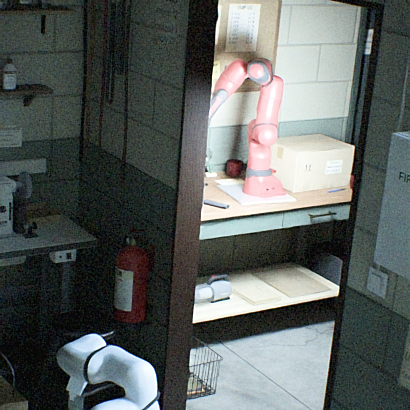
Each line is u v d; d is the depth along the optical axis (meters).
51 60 4.811
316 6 5.508
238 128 5.509
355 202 3.290
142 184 4.533
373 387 3.339
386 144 3.143
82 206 5.103
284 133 5.685
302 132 5.750
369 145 3.211
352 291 3.371
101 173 4.875
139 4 4.362
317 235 6.072
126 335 4.856
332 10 5.573
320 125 5.801
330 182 5.365
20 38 4.694
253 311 5.282
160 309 4.533
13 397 2.696
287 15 5.430
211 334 5.479
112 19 4.467
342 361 3.462
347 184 5.439
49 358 4.466
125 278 4.441
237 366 5.139
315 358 5.285
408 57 2.993
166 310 4.488
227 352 5.283
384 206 2.959
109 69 4.534
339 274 5.814
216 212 4.853
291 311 5.844
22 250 4.436
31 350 5.157
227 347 5.340
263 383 4.984
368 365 3.347
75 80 4.910
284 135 5.690
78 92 4.940
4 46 4.667
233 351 5.299
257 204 5.014
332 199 5.213
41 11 4.562
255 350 5.328
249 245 5.823
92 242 4.609
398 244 2.928
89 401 4.702
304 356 5.299
